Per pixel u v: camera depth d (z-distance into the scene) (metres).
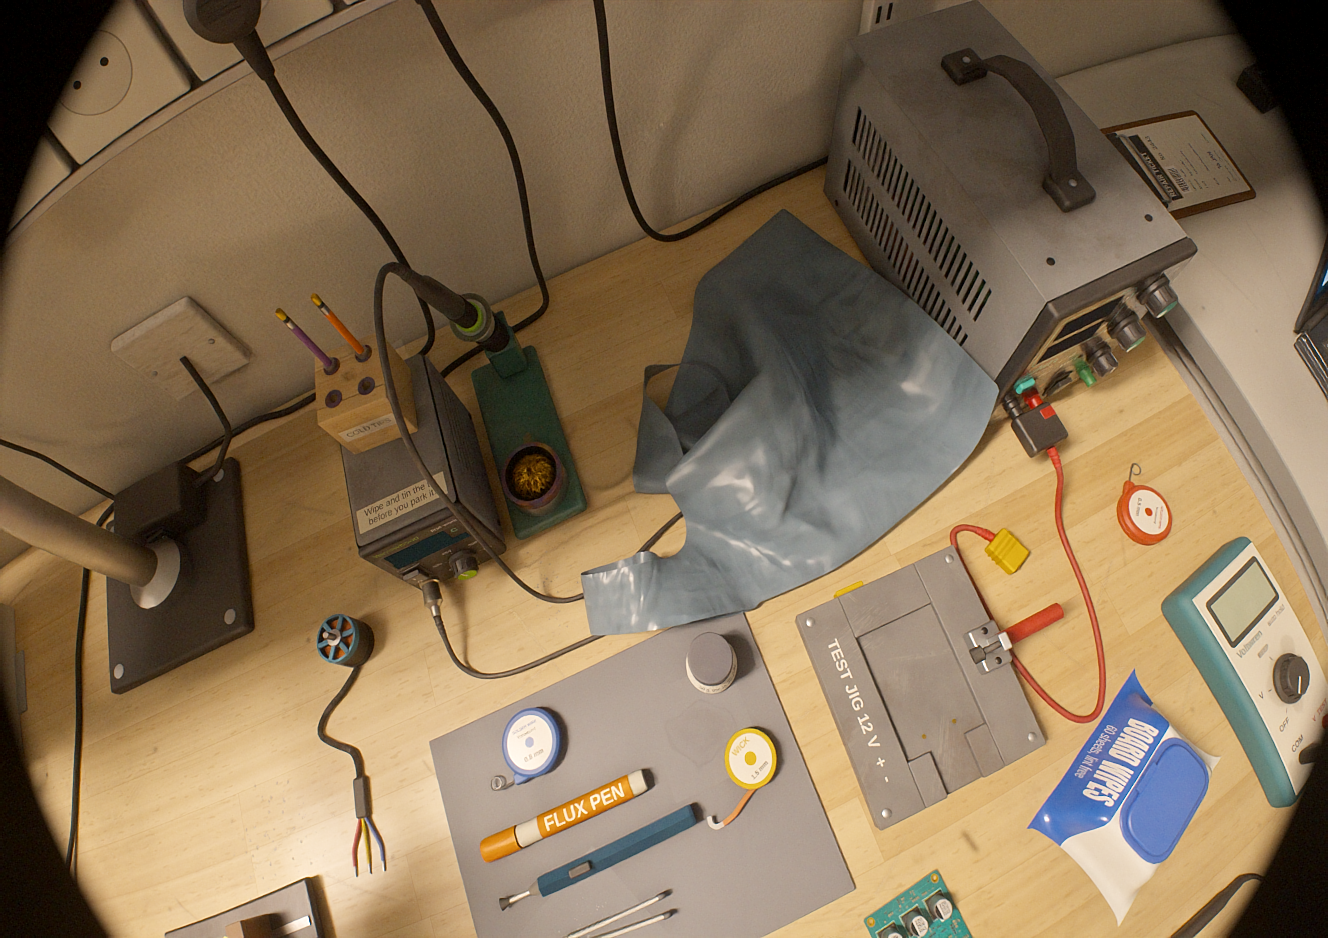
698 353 0.545
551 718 0.439
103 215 0.360
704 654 0.420
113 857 0.437
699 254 0.586
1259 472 0.516
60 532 0.389
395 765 0.450
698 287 0.554
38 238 0.341
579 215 0.551
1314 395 0.475
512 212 0.519
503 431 0.523
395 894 0.418
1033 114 0.411
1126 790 0.359
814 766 0.424
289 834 0.438
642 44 0.440
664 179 0.557
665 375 0.544
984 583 0.455
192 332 0.457
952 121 0.414
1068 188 0.374
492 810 0.431
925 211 0.444
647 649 0.460
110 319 0.422
